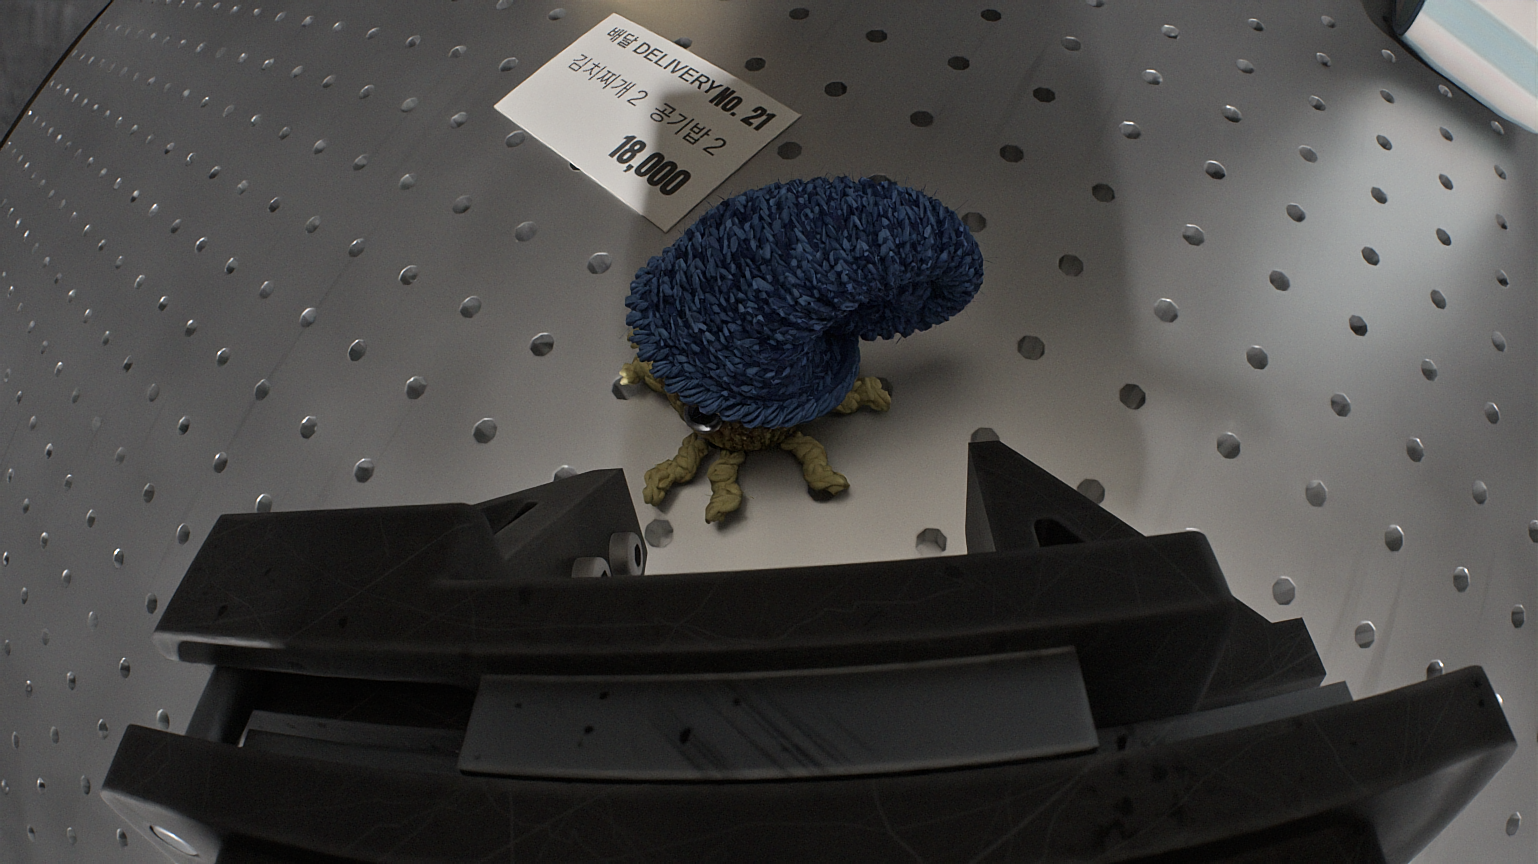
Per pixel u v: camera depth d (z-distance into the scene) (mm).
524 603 57
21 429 220
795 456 182
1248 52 210
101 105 288
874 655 53
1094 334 184
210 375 211
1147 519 169
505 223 213
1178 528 167
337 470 194
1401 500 161
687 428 187
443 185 221
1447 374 170
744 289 130
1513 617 151
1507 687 141
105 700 179
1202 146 199
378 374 202
